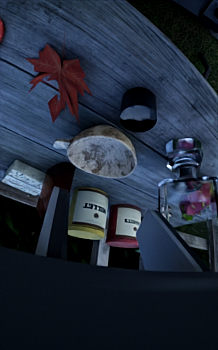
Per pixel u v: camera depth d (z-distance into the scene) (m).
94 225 0.494
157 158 0.386
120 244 0.605
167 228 0.088
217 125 0.284
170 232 0.084
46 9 0.159
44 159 0.435
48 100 0.279
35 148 0.399
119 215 0.614
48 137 0.361
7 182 0.500
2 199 1.586
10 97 0.276
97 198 0.532
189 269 0.063
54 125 0.329
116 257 2.125
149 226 0.101
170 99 0.256
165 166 0.408
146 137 0.333
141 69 0.221
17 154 0.428
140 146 0.358
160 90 0.245
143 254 0.098
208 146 0.333
